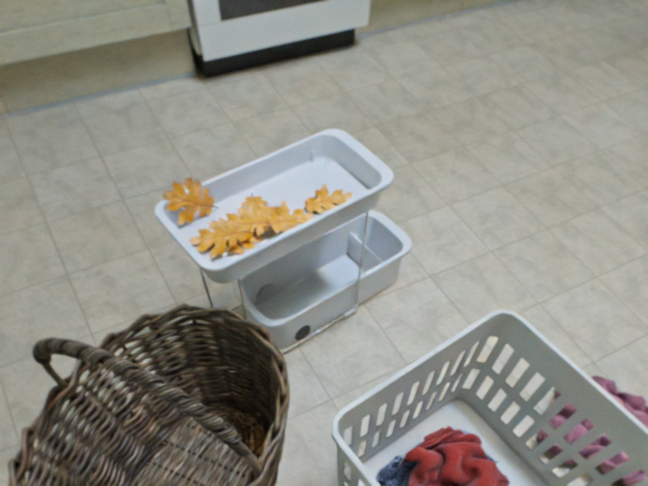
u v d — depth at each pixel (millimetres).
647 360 1057
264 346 708
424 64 1562
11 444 879
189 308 713
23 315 1012
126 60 1337
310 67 1514
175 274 1089
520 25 1722
